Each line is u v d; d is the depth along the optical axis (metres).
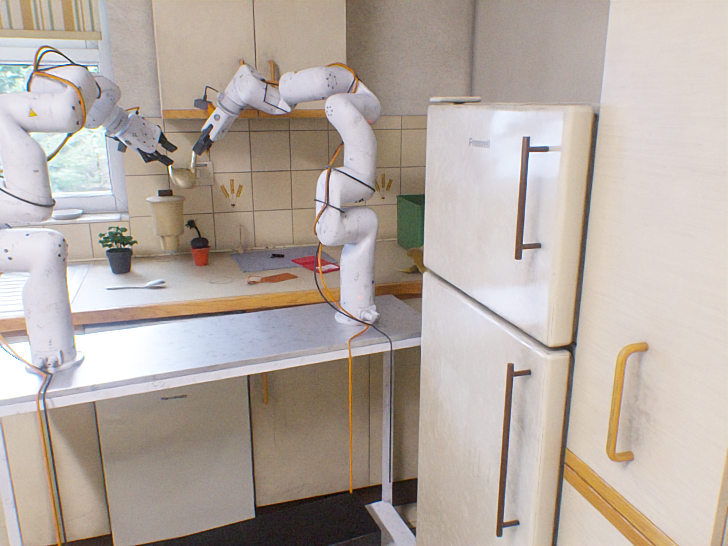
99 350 1.488
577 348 0.991
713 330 0.730
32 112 1.275
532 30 2.060
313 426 2.047
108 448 1.841
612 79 0.863
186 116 1.925
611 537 0.945
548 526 1.085
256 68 1.953
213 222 2.344
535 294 1.006
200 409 1.894
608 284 0.905
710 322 0.733
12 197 1.272
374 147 1.553
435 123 1.341
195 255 2.159
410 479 2.292
